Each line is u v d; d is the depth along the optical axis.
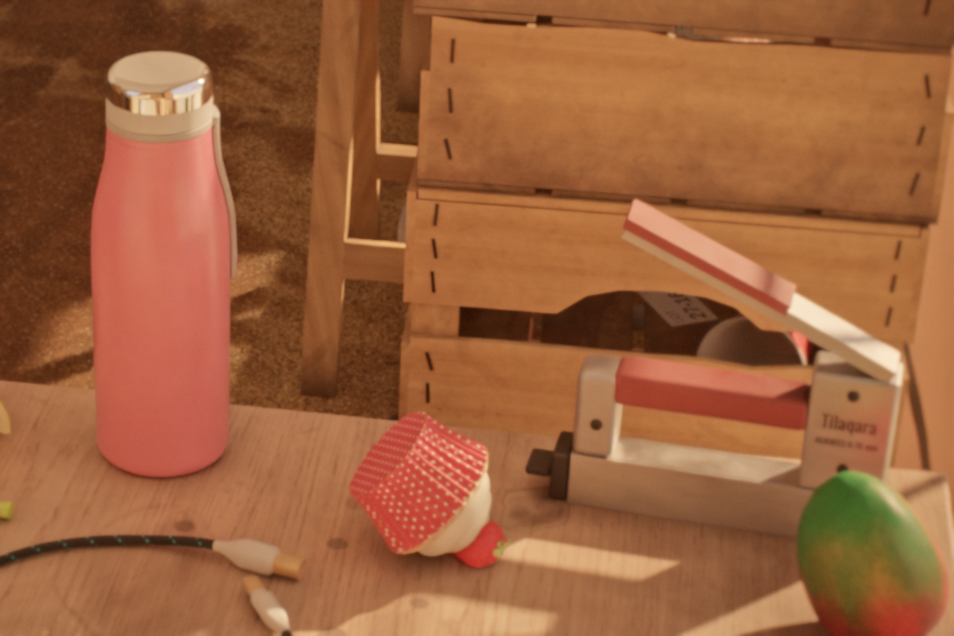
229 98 3.916
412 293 1.386
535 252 1.364
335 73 2.951
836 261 1.342
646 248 1.164
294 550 1.192
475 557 1.177
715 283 1.162
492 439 1.293
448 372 1.406
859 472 1.183
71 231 3.459
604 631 1.134
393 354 3.150
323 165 2.979
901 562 1.079
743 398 1.183
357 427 1.301
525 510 1.230
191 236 1.187
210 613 1.141
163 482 1.246
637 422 1.406
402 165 3.263
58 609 1.140
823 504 1.101
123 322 1.207
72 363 3.108
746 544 1.204
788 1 1.281
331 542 1.199
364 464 1.191
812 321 1.160
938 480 1.262
